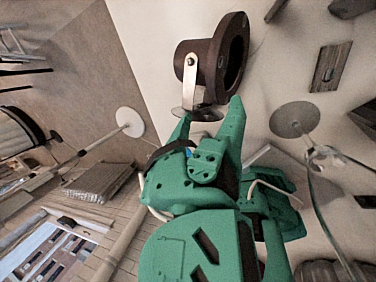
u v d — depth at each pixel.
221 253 0.055
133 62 0.260
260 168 0.259
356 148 0.208
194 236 0.067
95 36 1.204
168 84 0.259
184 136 0.136
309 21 0.160
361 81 0.170
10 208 0.737
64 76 1.585
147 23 0.218
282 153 0.243
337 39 0.159
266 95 0.213
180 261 0.062
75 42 1.304
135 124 1.535
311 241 0.342
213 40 0.129
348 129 0.200
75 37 1.276
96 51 1.276
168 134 0.323
